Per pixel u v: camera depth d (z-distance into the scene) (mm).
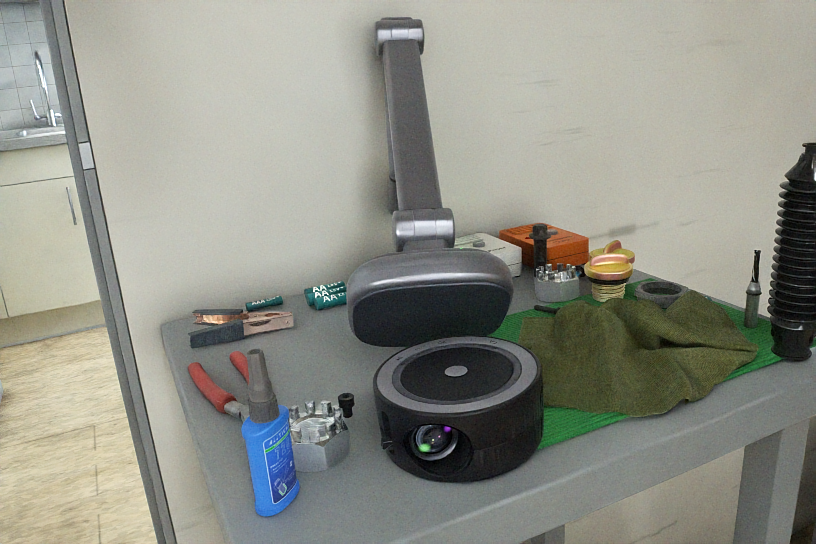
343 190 843
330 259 859
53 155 2813
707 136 1089
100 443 2144
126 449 2102
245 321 717
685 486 1302
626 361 597
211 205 778
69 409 2377
